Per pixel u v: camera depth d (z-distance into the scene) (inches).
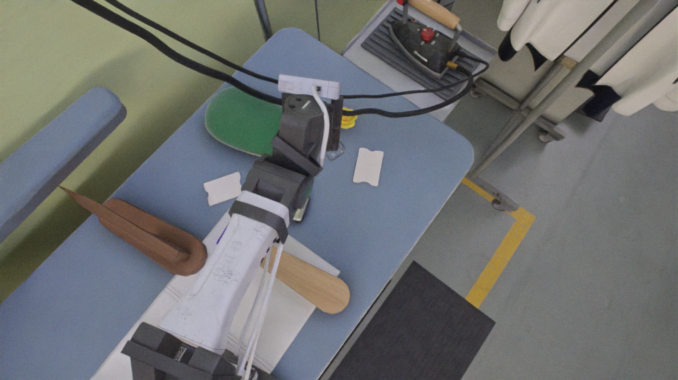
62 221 39.17
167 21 34.69
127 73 34.58
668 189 72.05
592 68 41.19
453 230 69.60
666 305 65.55
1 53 25.36
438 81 38.92
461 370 62.15
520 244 68.80
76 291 32.05
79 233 33.59
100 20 29.52
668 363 62.71
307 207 34.33
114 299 31.85
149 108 39.48
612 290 66.32
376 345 63.25
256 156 35.87
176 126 44.82
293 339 30.83
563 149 74.60
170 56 19.59
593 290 66.32
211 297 15.29
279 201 18.57
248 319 19.59
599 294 66.11
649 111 77.21
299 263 31.15
